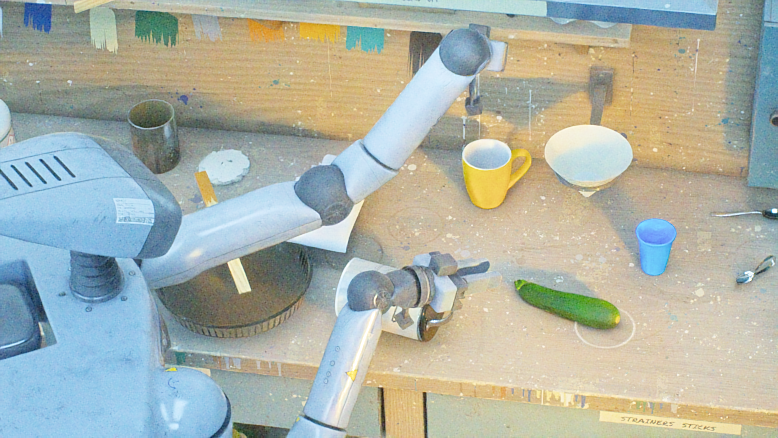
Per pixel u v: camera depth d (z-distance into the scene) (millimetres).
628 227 3604
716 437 3353
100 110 3870
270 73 3732
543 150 3739
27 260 2849
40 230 2565
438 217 3642
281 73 3727
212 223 3094
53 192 2593
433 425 3458
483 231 3609
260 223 3105
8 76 3853
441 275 3177
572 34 3329
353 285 3124
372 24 3389
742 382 3309
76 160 2669
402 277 3153
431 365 3365
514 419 3411
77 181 2625
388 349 3397
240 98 3786
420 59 3647
